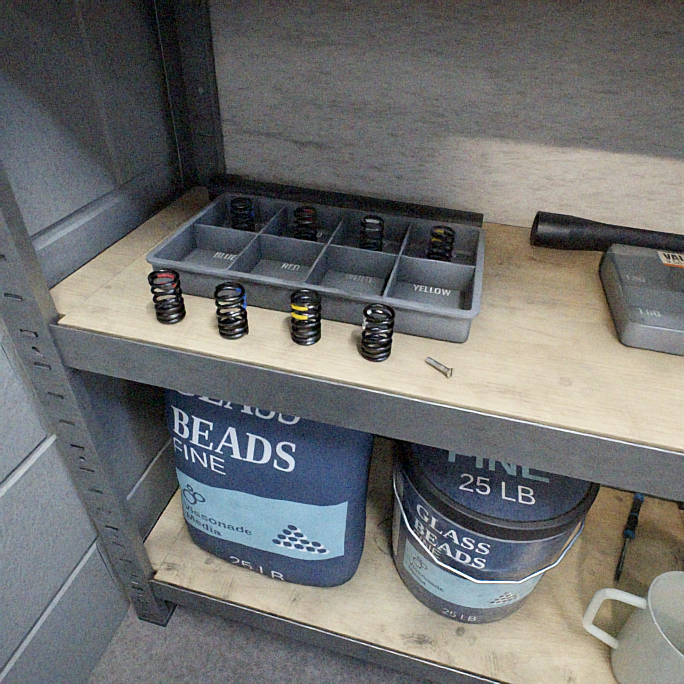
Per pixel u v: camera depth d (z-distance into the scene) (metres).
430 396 0.383
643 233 0.558
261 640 0.775
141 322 0.444
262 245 0.525
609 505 0.830
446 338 0.434
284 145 0.665
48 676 0.632
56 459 0.573
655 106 0.538
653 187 0.584
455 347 0.432
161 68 0.628
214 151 0.688
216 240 0.536
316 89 0.614
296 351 0.420
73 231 0.536
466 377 0.402
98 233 0.574
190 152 0.687
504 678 0.623
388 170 0.650
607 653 0.650
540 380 0.402
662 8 0.491
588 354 0.432
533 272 0.543
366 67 0.586
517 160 0.604
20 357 0.470
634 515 0.801
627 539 0.772
